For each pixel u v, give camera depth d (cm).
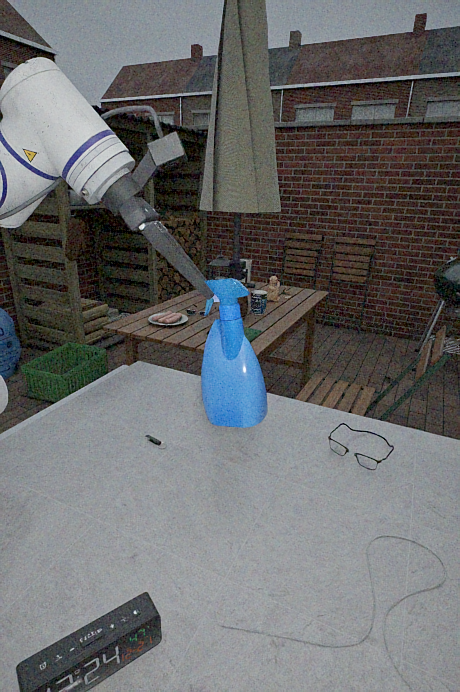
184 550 76.0
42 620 63.2
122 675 56.5
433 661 59.3
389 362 342.9
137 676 56.4
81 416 117.8
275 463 100.5
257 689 55.4
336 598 68.0
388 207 366.8
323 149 375.2
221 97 179.7
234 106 175.8
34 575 70.3
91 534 78.8
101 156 54.4
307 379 276.4
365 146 358.9
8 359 293.4
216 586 69.4
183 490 90.7
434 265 365.6
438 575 72.6
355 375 317.0
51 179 59.4
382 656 59.8
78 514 83.4
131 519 82.5
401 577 72.0
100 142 54.4
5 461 98.2
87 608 65.2
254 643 60.9
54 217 357.2
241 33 169.7
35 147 54.5
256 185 187.2
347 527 82.2
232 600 67.1
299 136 380.9
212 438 109.5
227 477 95.2
